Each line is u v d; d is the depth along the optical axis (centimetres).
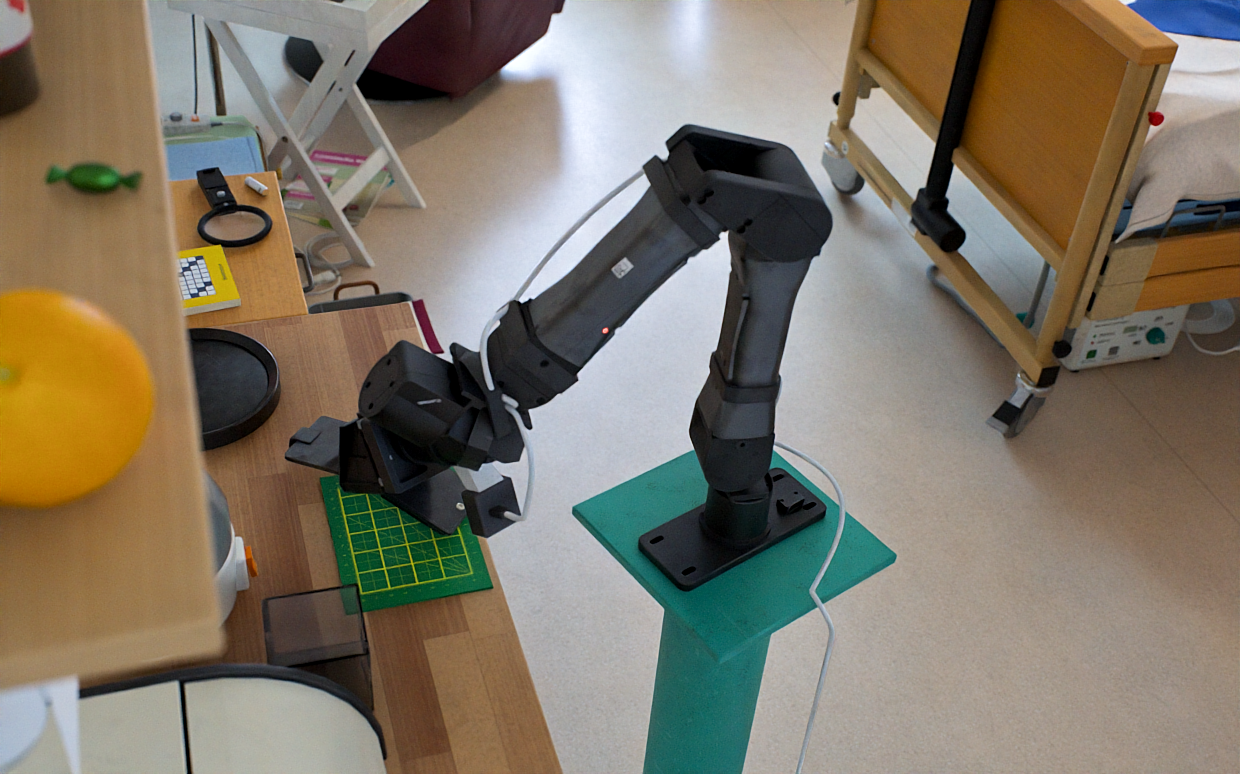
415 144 356.0
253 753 94.6
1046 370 270.4
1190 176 244.5
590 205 338.9
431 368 114.1
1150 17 279.5
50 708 95.1
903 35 309.7
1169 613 246.1
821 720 222.6
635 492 137.3
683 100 384.8
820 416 282.0
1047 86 260.9
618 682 225.8
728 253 326.5
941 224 295.6
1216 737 225.4
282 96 371.0
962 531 258.7
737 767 152.5
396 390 110.8
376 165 321.7
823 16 435.0
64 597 48.0
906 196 317.5
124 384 49.5
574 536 250.8
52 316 48.8
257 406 140.8
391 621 122.2
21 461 47.6
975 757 219.0
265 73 380.4
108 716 94.9
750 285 111.8
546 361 112.8
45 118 73.2
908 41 308.0
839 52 415.6
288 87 375.1
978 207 350.7
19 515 50.8
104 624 47.2
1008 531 259.6
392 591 124.6
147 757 92.6
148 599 48.2
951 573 250.1
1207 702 230.9
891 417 283.3
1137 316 292.2
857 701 226.1
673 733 147.5
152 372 57.7
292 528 130.2
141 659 47.7
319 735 99.0
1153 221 247.6
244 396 142.0
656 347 296.3
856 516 259.9
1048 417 286.8
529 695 117.0
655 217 106.5
